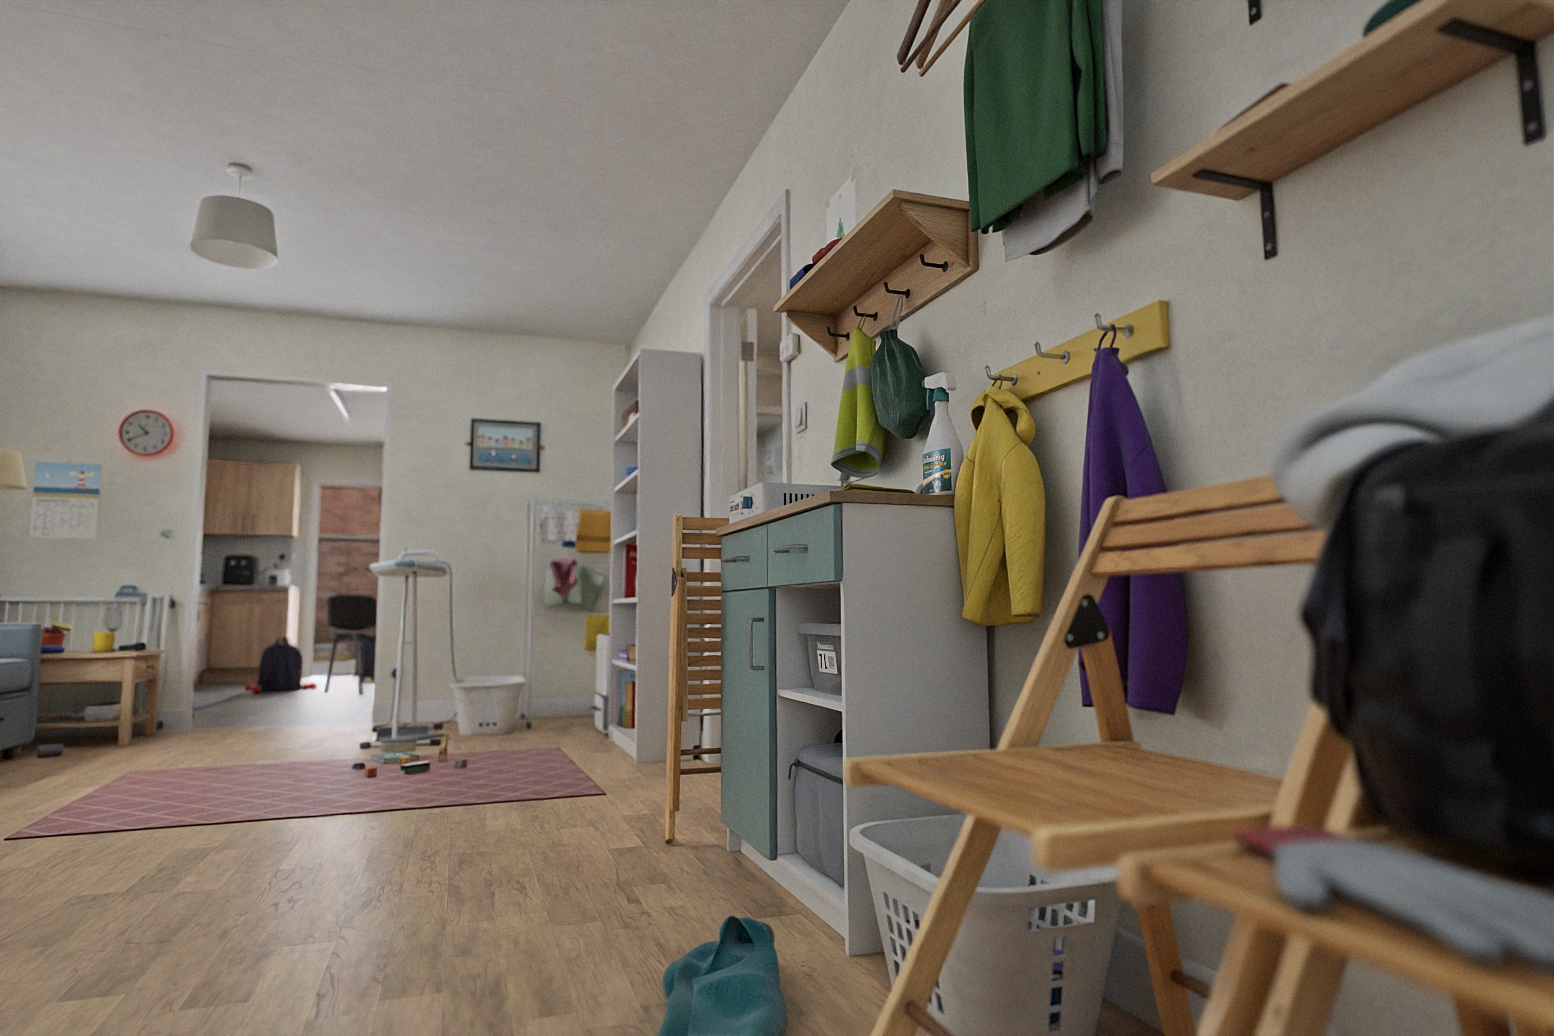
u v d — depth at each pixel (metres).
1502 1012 0.412
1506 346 0.729
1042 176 1.482
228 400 7.504
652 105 3.185
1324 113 1.059
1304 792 0.762
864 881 1.688
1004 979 1.253
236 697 7.042
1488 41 0.920
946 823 1.672
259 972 1.603
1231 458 1.281
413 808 2.941
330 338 5.423
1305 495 0.759
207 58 2.904
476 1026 1.388
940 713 1.774
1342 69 0.973
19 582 4.808
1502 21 0.895
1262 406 1.234
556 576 5.158
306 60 2.917
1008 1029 1.260
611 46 2.853
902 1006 1.071
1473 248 0.980
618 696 4.482
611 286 4.940
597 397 5.910
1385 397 0.747
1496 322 0.956
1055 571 1.653
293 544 9.236
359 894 2.049
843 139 2.660
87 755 4.127
